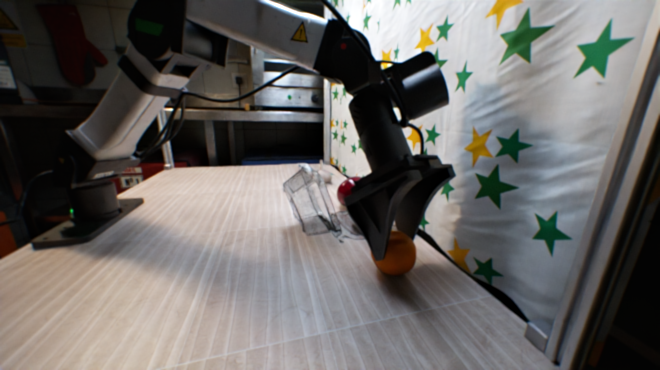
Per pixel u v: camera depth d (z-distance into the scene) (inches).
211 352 8.47
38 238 14.78
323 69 11.88
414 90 11.74
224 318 9.89
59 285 11.50
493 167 11.42
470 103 12.73
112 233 16.47
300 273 12.81
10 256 13.64
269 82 15.13
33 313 9.89
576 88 8.45
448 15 14.35
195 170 34.87
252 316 10.02
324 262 13.82
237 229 17.49
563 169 8.85
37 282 11.66
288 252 14.73
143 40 12.47
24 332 9.05
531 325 9.07
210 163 42.80
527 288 10.38
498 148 11.13
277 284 11.94
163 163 43.07
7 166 36.08
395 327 9.67
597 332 7.70
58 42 49.16
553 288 9.15
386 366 8.15
